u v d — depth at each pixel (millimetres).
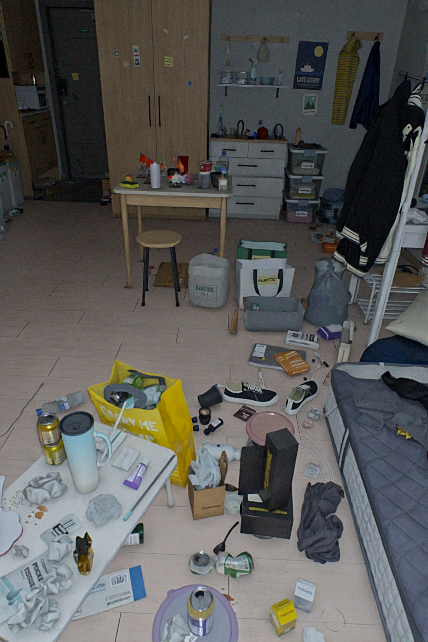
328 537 1383
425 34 3698
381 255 2072
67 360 2365
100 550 1157
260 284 2836
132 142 4260
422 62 3733
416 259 3683
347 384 1818
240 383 2115
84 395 2116
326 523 1491
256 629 1245
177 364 2362
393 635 1195
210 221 4659
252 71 4346
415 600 1078
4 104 4860
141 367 2329
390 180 1832
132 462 1413
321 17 4185
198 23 3754
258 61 4386
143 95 4049
